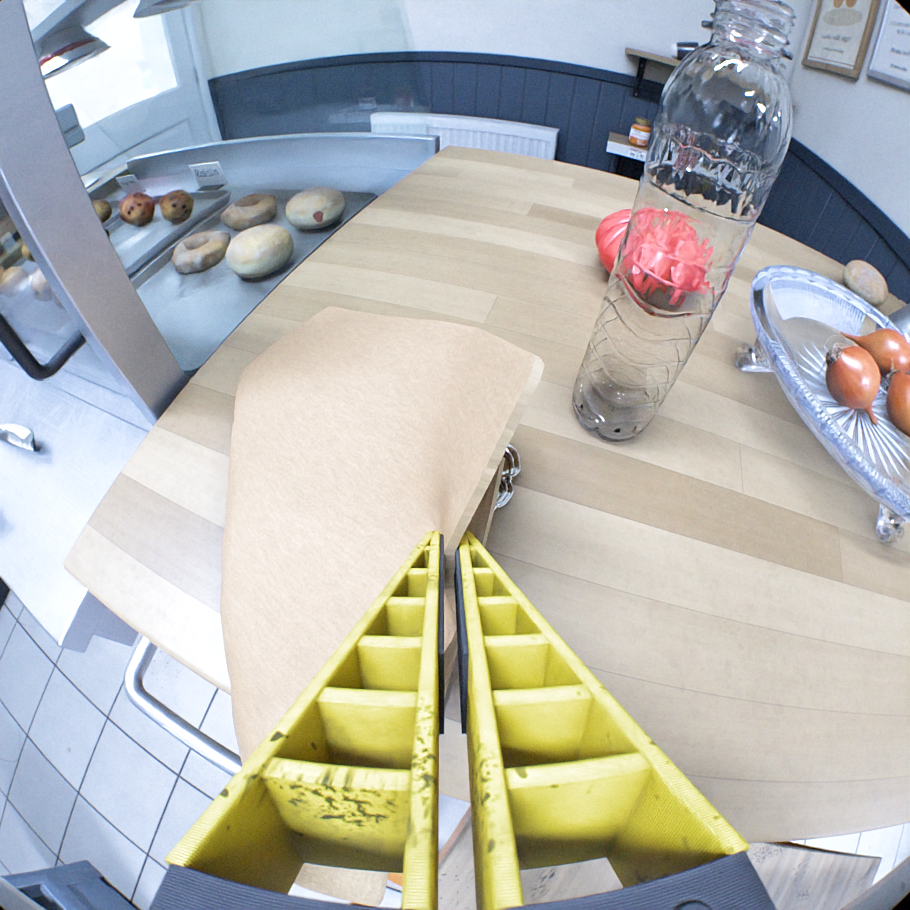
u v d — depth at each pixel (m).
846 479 0.230
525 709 0.055
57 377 0.335
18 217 0.118
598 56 1.035
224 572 0.163
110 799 0.681
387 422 0.170
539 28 1.012
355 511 0.162
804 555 0.200
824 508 0.217
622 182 0.505
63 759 0.711
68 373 0.337
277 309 0.317
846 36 0.403
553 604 0.192
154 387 0.251
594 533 0.213
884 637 0.163
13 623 0.918
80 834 0.586
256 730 0.120
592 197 0.459
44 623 0.202
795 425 0.257
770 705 0.154
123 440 0.293
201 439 0.245
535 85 1.213
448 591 0.129
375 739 0.056
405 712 0.054
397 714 0.054
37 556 0.230
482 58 1.170
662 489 0.227
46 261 0.143
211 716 0.872
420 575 0.100
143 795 0.712
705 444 0.245
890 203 0.445
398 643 0.070
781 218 0.951
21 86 0.078
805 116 0.733
